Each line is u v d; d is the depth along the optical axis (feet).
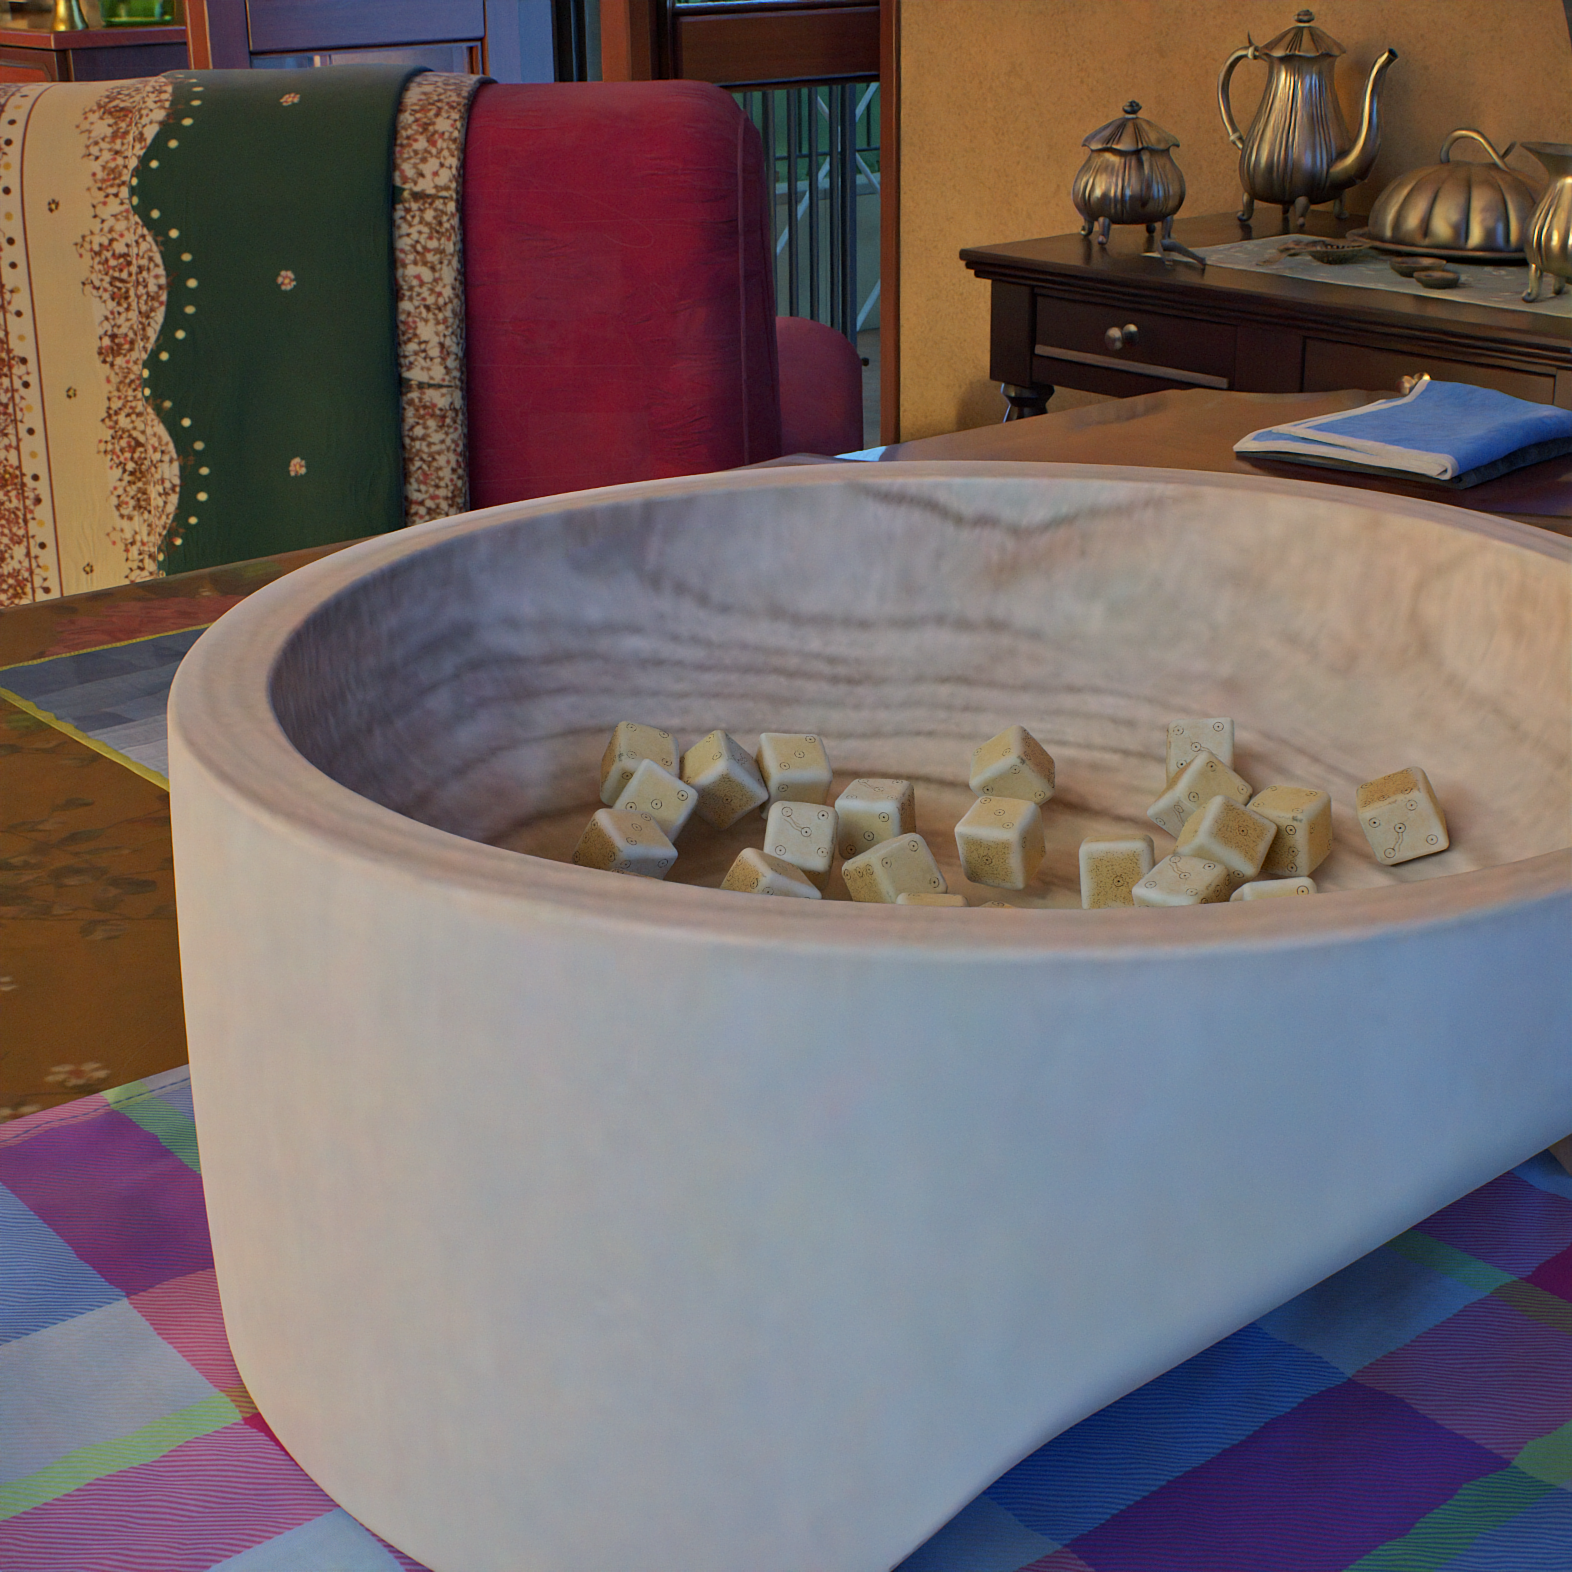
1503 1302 1.558
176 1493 1.393
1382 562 1.826
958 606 1.966
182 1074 1.887
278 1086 1.305
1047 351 7.400
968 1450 1.161
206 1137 1.444
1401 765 1.761
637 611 1.910
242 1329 1.450
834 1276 1.139
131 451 6.017
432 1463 1.288
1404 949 1.108
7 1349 1.534
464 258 5.850
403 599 1.744
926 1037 1.095
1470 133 7.076
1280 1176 1.125
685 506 1.921
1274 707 1.861
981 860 1.689
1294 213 8.184
